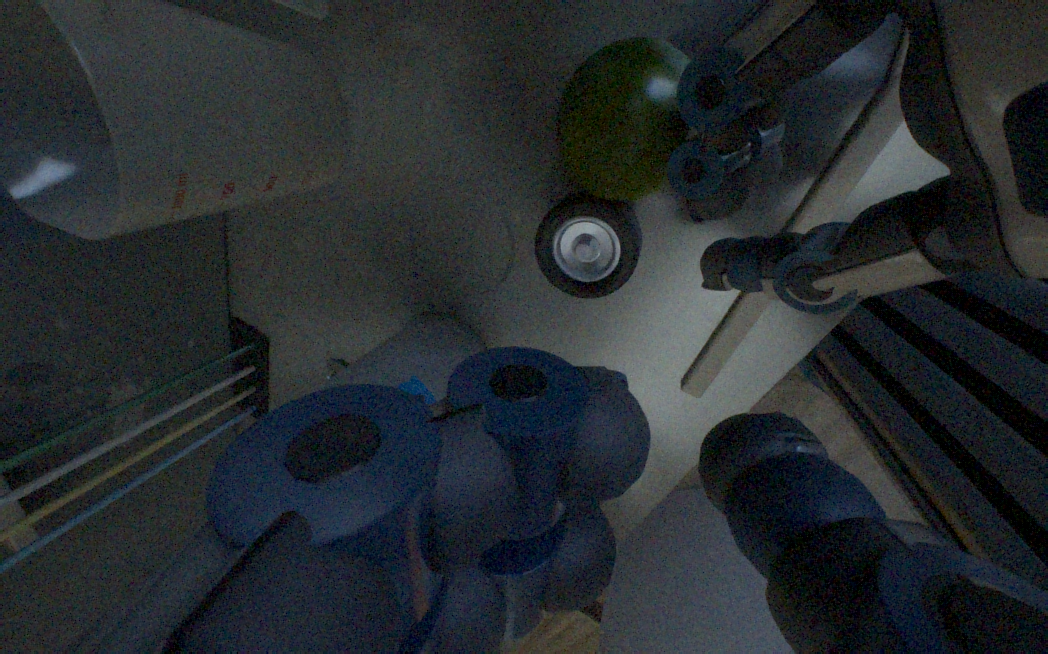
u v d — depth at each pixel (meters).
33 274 0.262
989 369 0.291
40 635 0.405
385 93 0.260
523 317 0.293
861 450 1.130
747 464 0.070
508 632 0.068
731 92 0.113
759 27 0.104
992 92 0.076
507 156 0.248
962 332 0.325
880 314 0.439
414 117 0.260
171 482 0.468
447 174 0.268
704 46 0.192
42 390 0.299
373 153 0.282
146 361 0.364
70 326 0.295
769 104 0.135
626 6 0.196
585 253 0.212
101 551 0.424
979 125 0.080
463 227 0.280
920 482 0.298
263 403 0.470
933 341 0.366
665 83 0.148
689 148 0.132
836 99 0.183
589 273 0.223
